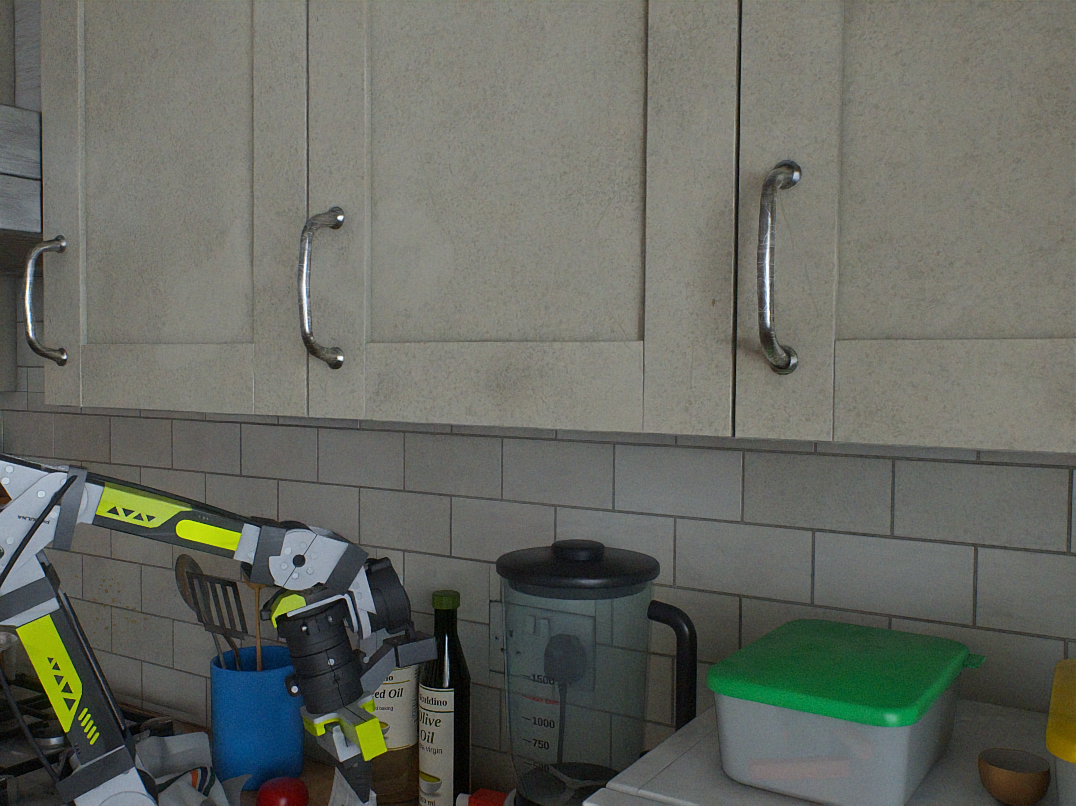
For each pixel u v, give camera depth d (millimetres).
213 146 1018
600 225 786
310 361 944
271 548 911
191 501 875
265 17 963
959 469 948
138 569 1601
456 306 862
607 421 779
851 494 1002
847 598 1007
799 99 692
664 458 1110
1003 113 632
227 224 1010
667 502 1109
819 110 685
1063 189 616
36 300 1728
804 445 1026
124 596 1622
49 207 1155
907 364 660
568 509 1176
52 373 1161
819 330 689
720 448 1076
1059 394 613
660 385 754
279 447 1426
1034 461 914
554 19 803
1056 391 614
